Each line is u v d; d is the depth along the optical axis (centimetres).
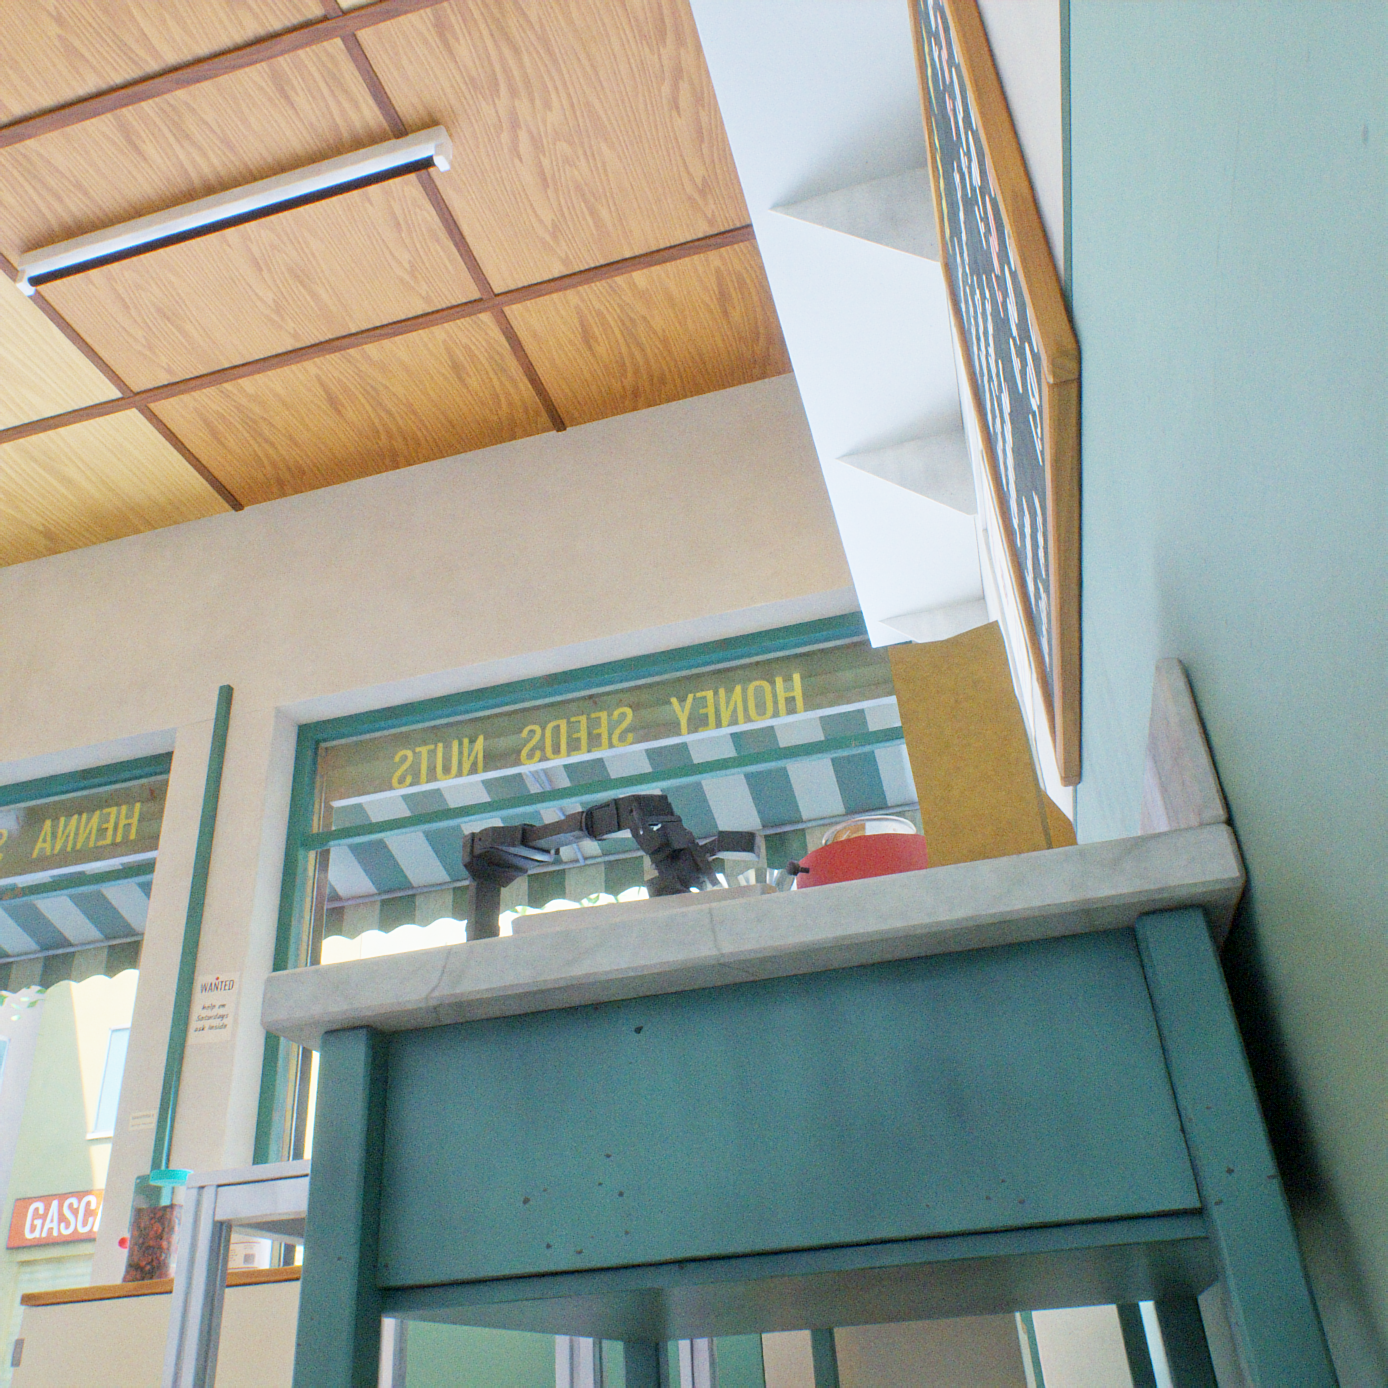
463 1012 73.4
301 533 418.1
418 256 343.9
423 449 411.9
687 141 317.8
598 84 302.8
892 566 296.2
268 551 418.5
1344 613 40.6
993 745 74.2
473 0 283.1
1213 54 43.2
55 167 313.5
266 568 415.0
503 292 356.4
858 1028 68.3
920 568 297.7
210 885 361.2
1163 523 67.6
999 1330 199.1
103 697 408.1
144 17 282.2
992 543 225.4
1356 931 46.1
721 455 383.2
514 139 314.3
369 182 310.8
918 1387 198.6
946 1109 65.1
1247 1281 56.0
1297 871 53.1
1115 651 95.7
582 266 350.2
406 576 396.0
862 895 67.3
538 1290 67.7
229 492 424.0
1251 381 46.1
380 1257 69.8
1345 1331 60.9
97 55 289.2
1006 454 145.0
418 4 281.9
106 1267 315.1
